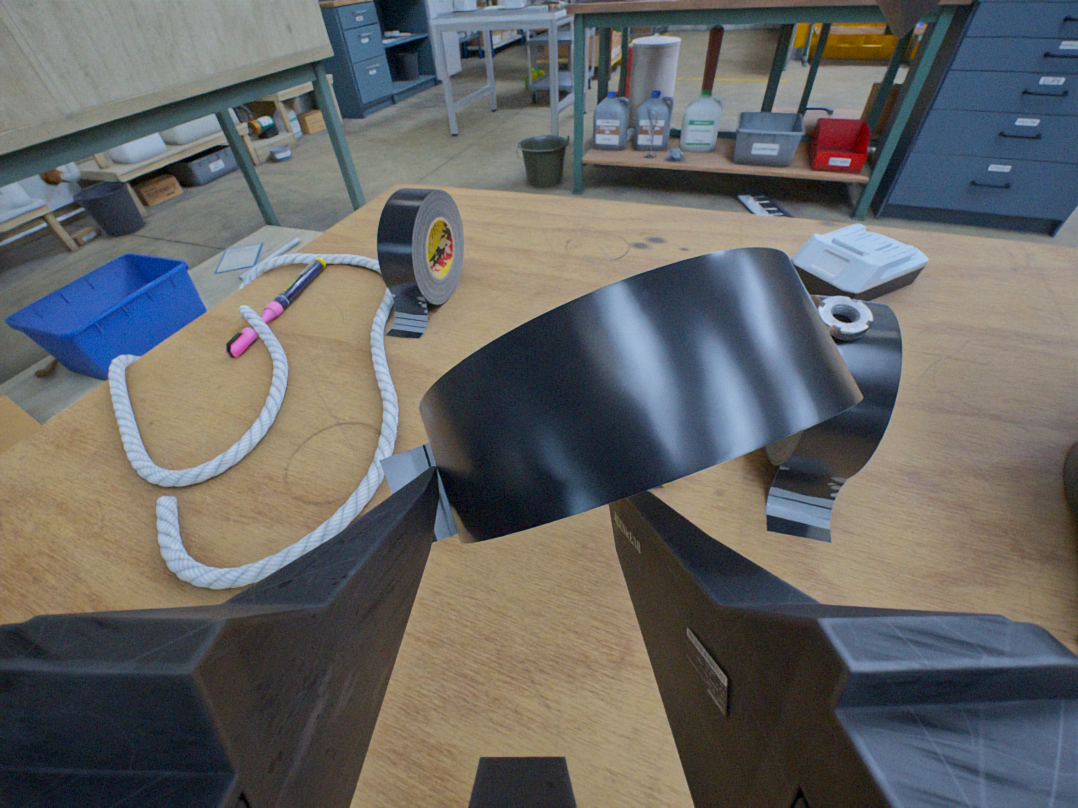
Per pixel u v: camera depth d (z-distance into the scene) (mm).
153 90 1103
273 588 71
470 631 250
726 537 279
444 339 444
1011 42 1668
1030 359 372
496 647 243
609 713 218
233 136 1905
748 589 72
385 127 4154
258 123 3593
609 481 80
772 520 285
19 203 2366
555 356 85
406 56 5028
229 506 319
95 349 1276
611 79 5038
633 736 211
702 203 2504
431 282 451
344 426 368
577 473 82
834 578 257
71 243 2607
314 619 64
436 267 487
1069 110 1726
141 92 1081
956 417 334
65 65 942
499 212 654
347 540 85
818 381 86
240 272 1851
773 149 2251
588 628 247
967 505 283
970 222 2138
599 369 82
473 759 209
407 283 429
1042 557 256
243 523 309
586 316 84
